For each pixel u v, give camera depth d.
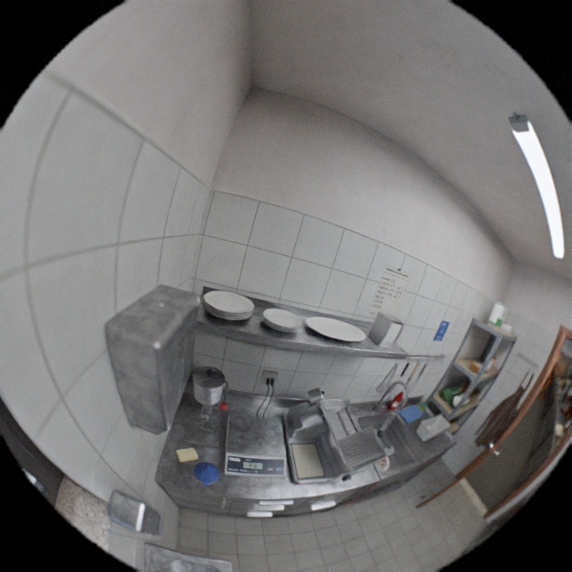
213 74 0.301
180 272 0.678
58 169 0.086
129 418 0.321
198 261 0.821
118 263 0.284
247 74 0.498
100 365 0.242
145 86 0.146
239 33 0.233
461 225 0.980
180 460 0.543
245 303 0.803
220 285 0.865
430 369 1.293
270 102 0.666
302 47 0.341
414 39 0.152
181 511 0.590
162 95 0.199
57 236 0.121
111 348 0.268
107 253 0.243
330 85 0.533
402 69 0.306
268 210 0.809
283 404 1.093
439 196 0.903
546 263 0.702
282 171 0.772
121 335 0.267
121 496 0.136
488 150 0.417
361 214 0.872
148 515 0.139
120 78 0.090
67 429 0.105
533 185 0.328
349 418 1.114
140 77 0.121
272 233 0.838
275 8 0.156
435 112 0.431
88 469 0.105
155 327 0.321
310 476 0.617
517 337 1.059
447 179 0.865
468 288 1.134
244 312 0.695
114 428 0.252
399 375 1.224
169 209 0.447
